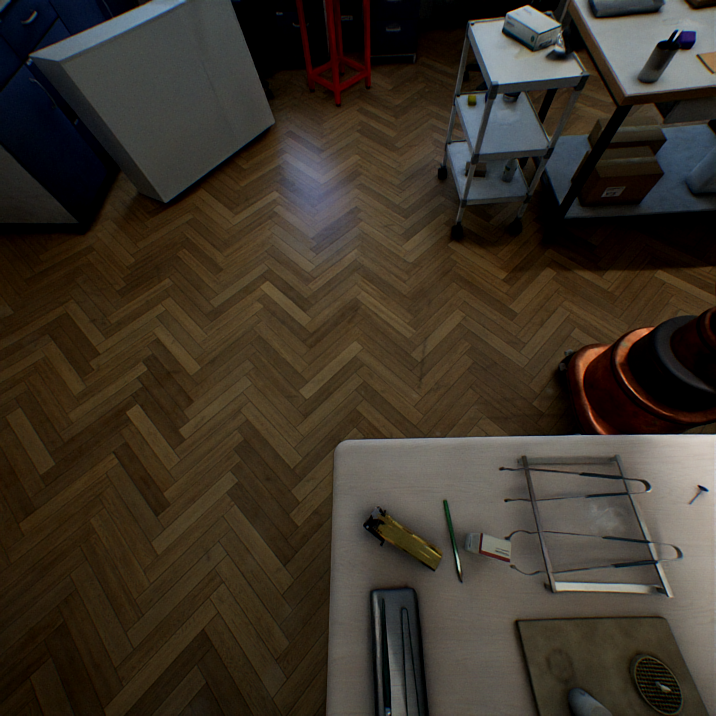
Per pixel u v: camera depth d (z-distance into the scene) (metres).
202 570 1.482
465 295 2.090
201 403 1.826
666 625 0.599
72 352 1.990
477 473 0.726
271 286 2.165
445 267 2.193
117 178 2.684
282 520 1.559
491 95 1.577
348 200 2.501
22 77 2.019
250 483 1.636
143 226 2.441
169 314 2.092
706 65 1.532
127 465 1.691
